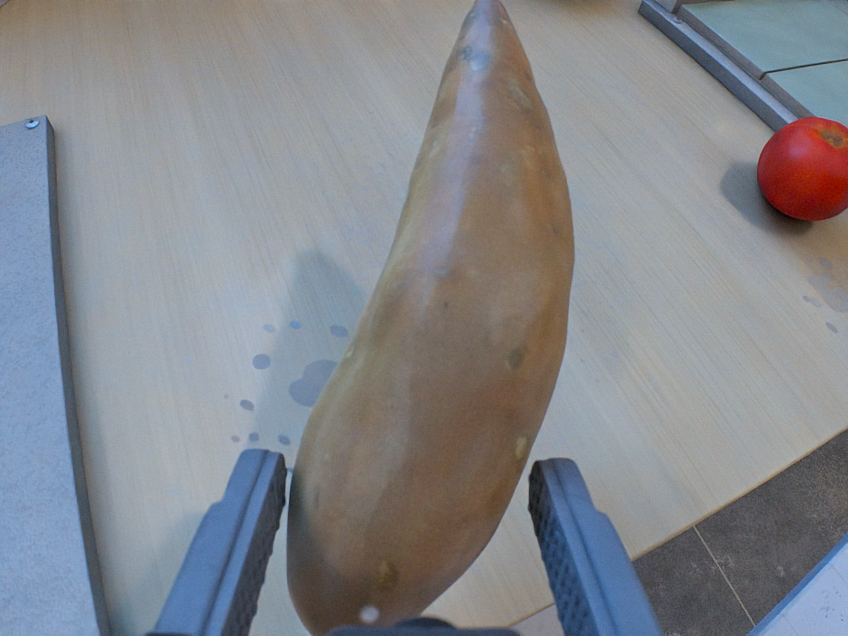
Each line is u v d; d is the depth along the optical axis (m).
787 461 0.236
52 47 0.367
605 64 0.403
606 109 0.370
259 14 0.405
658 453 0.234
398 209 0.301
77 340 0.242
